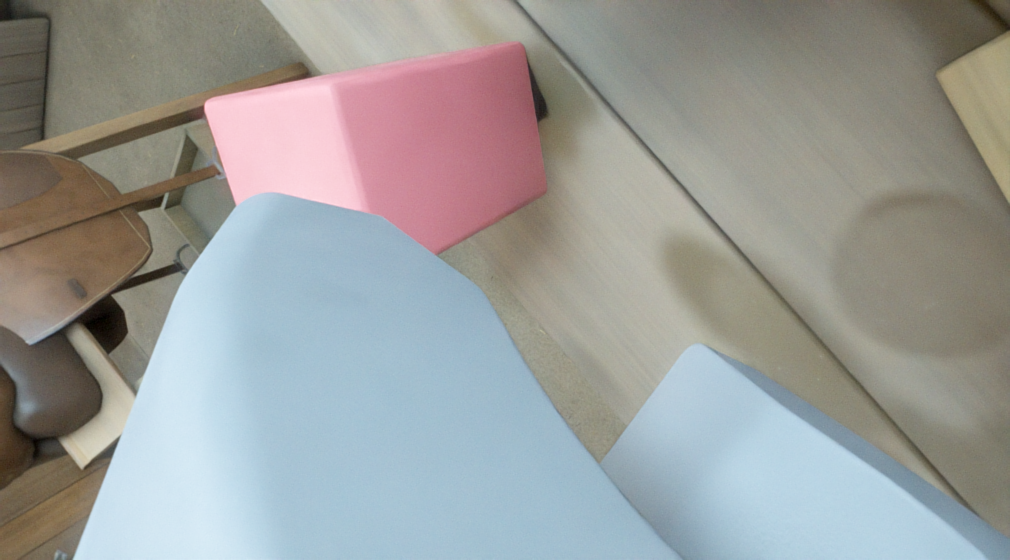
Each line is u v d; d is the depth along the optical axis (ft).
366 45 1.481
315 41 1.561
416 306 0.179
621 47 1.163
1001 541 0.235
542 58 1.256
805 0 0.981
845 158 1.038
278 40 5.937
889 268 1.068
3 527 8.148
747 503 0.277
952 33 0.902
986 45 0.865
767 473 0.273
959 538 0.214
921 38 0.923
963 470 1.133
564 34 1.212
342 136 0.768
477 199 0.974
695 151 1.166
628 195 1.273
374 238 0.236
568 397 5.752
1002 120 0.884
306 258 0.183
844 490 0.248
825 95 1.018
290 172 0.837
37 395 3.810
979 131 0.903
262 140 0.842
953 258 1.011
